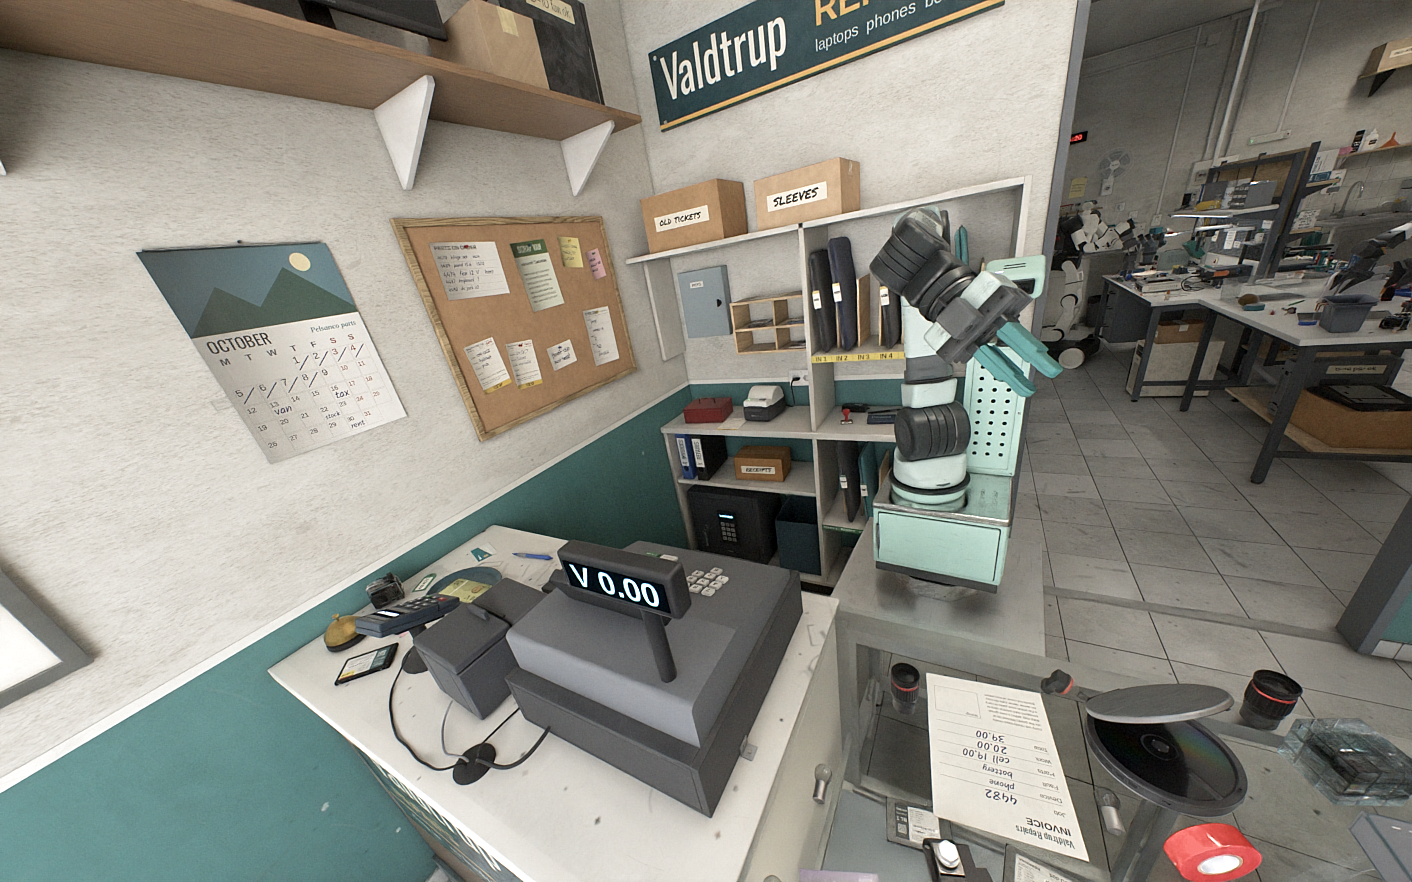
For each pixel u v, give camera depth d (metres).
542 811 0.616
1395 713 1.363
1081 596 1.950
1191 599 1.847
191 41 0.726
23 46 0.671
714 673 0.568
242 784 0.960
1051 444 3.203
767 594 0.713
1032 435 3.375
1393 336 1.967
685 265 2.102
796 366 2.063
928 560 0.978
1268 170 3.292
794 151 1.689
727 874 0.519
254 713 0.969
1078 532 2.326
